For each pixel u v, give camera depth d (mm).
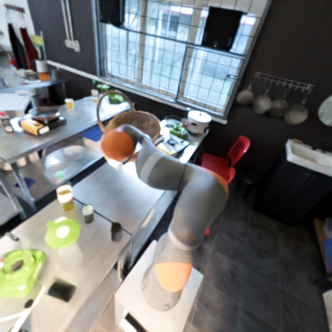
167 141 1965
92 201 1266
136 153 1025
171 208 2299
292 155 1877
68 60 3207
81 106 2427
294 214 2200
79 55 3041
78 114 2237
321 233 2102
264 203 2317
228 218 2309
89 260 968
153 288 915
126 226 1156
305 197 2040
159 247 810
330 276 1688
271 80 1991
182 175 604
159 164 603
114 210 1236
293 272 1892
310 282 1841
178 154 1825
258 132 2314
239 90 2184
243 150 2178
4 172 2346
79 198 1269
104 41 2796
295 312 1617
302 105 1972
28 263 819
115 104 2649
